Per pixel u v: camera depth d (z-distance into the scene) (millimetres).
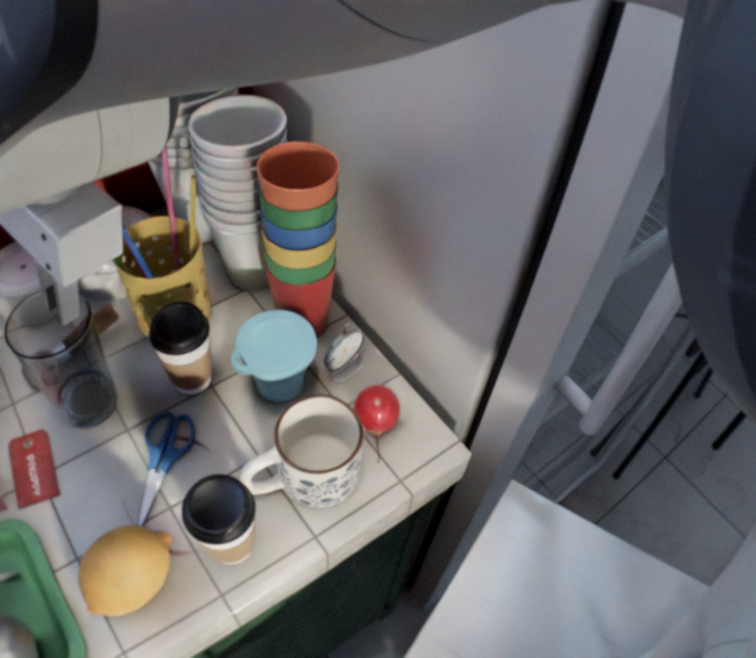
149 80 172
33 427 667
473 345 647
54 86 165
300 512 632
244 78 179
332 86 651
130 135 327
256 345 667
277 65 170
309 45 158
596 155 411
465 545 958
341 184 731
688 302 74
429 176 583
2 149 218
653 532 1476
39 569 545
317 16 145
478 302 607
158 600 560
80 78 164
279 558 599
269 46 159
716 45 53
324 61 169
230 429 689
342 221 770
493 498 825
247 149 631
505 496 688
